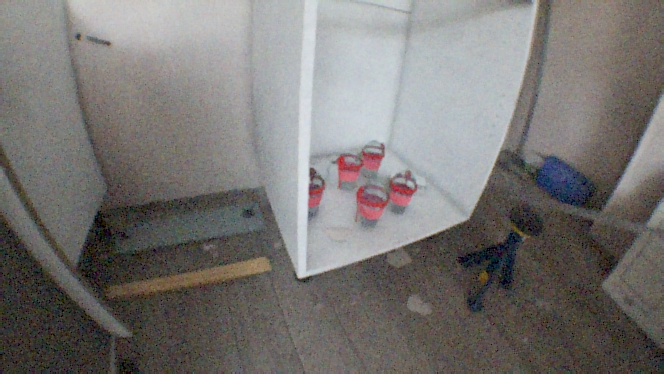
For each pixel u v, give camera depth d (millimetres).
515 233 567
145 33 548
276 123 489
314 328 585
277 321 592
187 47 638
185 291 621
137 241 718
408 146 989
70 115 483
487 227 954
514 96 519
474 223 974
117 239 703
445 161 814
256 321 584
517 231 543
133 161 747
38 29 271
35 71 295
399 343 554
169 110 722
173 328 515
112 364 272
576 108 1066
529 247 847
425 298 673
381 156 838
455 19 619
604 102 858
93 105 573
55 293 207
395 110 1022
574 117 1096
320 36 741
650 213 518
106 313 293
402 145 1024
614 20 621
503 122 572
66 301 227
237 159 934
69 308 228
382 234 666
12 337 102
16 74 234
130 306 528
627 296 480
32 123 308
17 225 153
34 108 311
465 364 482
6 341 92
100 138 641
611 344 389
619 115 778
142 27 532
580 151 1098
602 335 430
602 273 666
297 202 426
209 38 653
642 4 440
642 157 546
